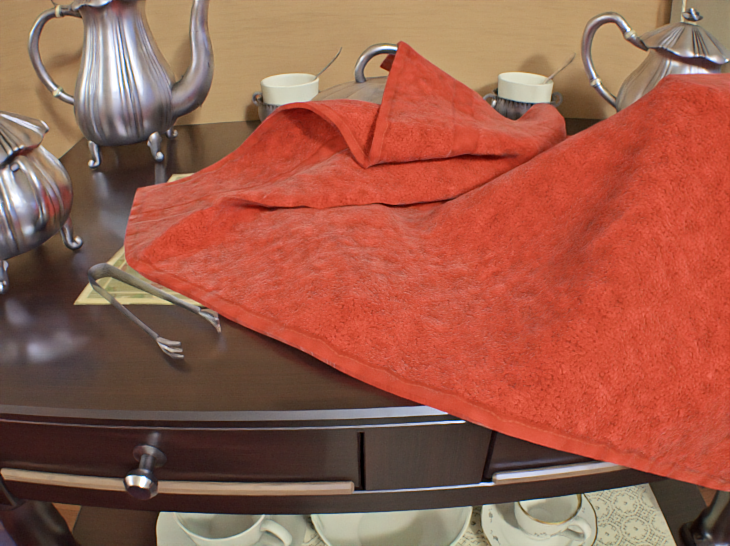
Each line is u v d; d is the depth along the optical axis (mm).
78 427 253
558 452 306
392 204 377
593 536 456
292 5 568
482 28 588
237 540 422
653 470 263
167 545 457
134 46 462
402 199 377
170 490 304
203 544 426
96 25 443
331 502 319
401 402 250
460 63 611
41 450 294
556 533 444
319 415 246
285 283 312
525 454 305
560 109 643
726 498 396
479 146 376
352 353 269
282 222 360
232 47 590
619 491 512
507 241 331
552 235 313
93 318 305
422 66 422
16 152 300
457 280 322
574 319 253
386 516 496
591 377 240
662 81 298
